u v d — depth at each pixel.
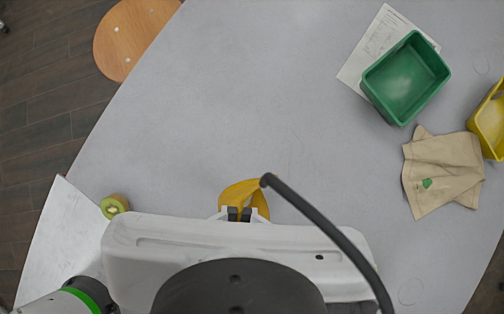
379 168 0.569
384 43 0.604
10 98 1.435
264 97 0.589
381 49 0.602
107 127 0.585
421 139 0.568
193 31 0.610
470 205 0.546
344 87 0.591
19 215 1.345
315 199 0.563
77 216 0.597
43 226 0.594
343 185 0.566
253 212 0.285
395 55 0.594
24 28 1.496
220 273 0.137
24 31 1.493
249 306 0.115
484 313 1.236
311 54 0.601
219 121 0.584
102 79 1.436
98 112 1.414
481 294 1.256
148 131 0.583
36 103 1.427
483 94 0.589
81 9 1.499
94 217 0.597
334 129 0.580
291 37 0.606
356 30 0.608
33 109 1.422
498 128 0.572
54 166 1.380
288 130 0.581
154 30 0.915
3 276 1.295
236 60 0.600
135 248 0.181
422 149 0.558
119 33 0.916
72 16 1.494
